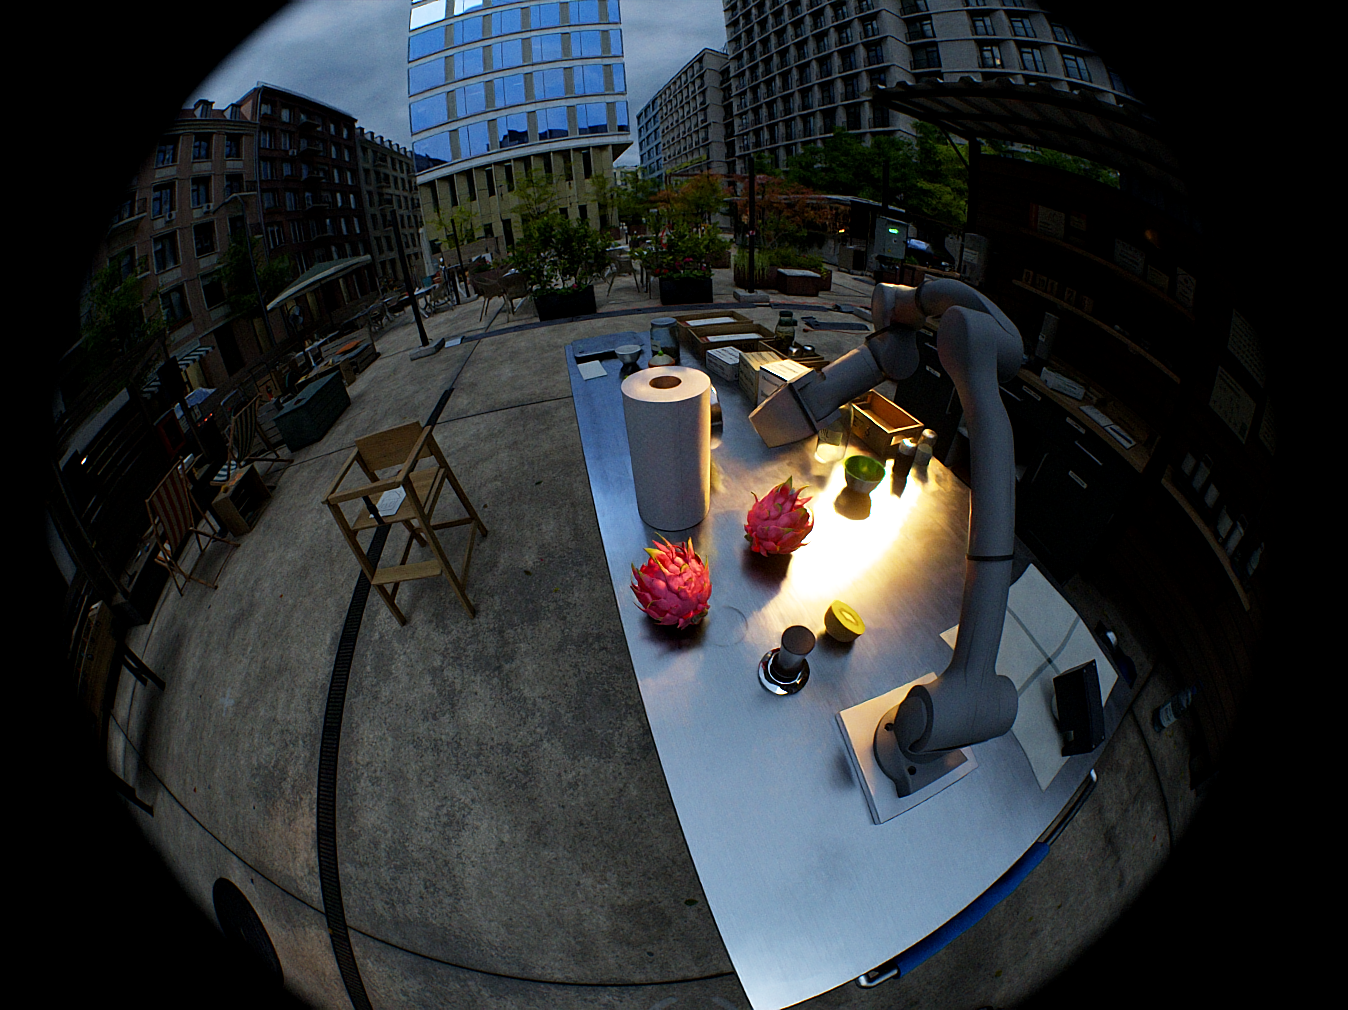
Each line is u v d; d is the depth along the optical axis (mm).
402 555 1634
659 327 1131
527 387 3381
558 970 476
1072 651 342
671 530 628
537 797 972
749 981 147
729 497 683
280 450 3242
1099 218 594
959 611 453
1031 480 1251
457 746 1089
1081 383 1055
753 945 184
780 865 255
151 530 1538
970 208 1392
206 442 2957
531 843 843
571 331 4724
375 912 477
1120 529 1013
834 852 255
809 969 146
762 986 139
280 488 2545
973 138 1035
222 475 2251
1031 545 1288
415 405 3438
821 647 451
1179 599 556
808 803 305
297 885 396
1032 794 218
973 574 257
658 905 691
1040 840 483
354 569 1759
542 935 581
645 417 500
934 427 1834
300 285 4579
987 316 241
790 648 366
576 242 4785
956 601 467
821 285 6323
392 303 9703
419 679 1290
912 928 151
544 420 2841
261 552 1876
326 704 1122
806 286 5811
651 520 629
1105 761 549
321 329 6982
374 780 919
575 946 561
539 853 818
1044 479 1173
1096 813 396
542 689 1288
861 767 314
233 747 765
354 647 1374
